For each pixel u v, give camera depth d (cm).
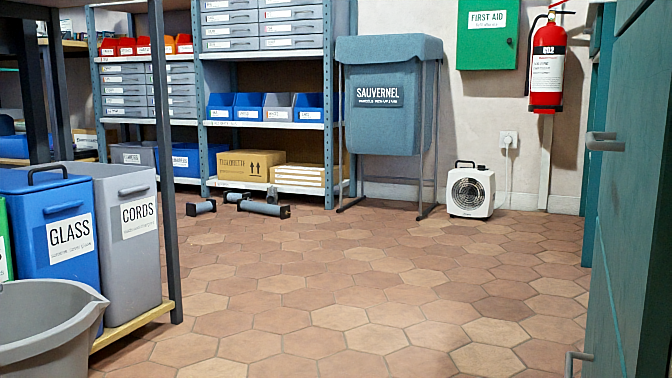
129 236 124.7
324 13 252.1
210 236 224.6
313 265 188.0
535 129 259.3
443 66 271.6
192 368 119.7
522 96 259.0
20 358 69.6
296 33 262.3
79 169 143.0
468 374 117.3
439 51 254.6
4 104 413.3
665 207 31.5
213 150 312.5
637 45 48.7
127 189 121.3
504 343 130.7
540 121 257.7
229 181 297.0
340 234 226.9
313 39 259.2
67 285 91.2
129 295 126.6
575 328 138.4
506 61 247.7
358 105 248.4
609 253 59.5
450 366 120.1
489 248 206.5
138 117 314.5
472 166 275.3
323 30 253.9
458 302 155.4
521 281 171.8
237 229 235.4
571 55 246.9
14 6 130.1
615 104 68.3
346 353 126.3
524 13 251.7
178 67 291.4
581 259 184.4
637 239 38.5
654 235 32.1
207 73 299.1
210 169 311.8
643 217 36.5
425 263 189.5
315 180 277.4
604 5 167.4
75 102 381.6
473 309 150.6
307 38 260.4
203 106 292.5
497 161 269.6
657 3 38.1
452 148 277.6
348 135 255.7
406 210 269.6
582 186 252.3
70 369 78.6
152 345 130.4
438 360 122.7
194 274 179.5
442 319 144.2
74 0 129.3
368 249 205.9
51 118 308.4
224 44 280.0
